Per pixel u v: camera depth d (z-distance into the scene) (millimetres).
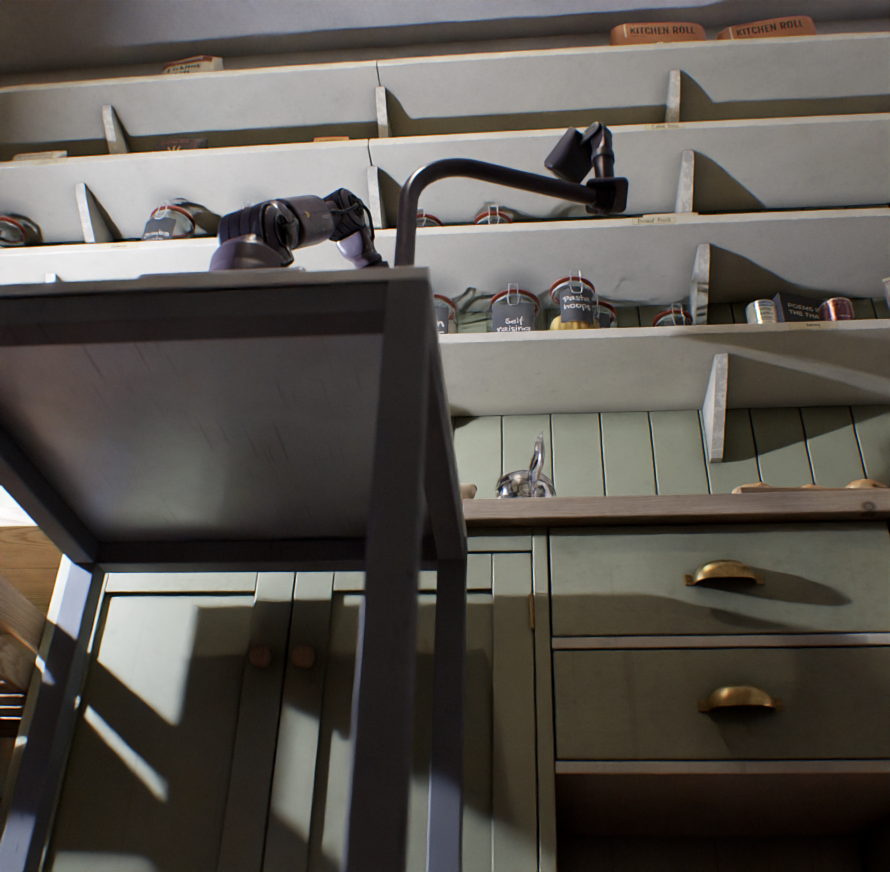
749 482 1877
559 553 1377
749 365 1846
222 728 1290
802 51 2219
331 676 1316
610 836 1543
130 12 2676
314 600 1373
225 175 2221
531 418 2004
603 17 2650
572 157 1468
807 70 2261
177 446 1135
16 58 2809
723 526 1376
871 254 1978
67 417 1090
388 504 755
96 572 1333
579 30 2686
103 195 2283
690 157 2121
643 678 1268
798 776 1196
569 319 1841
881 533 1347
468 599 1358
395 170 2195
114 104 2402
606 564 1361
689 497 1380
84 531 1304
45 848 1218
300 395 1040
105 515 1288
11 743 1727
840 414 1940
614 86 2318
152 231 2189
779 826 1450
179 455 1152
